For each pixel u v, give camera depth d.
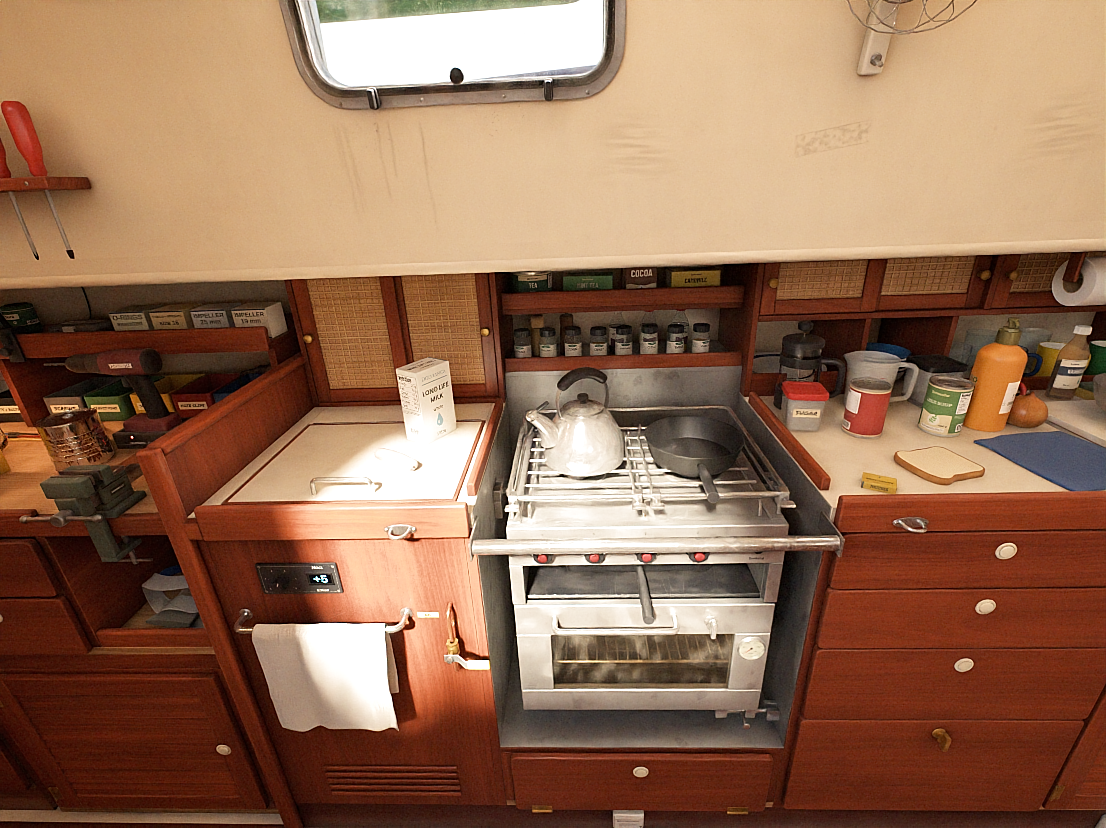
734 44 0.726
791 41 0.723
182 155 0.822
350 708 1.027
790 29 0.715
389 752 1.144
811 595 0.949
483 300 1.251
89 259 0.921
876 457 1.011
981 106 0.761
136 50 0.745
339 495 0.959
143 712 1.144
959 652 0.958
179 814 1.306
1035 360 1.337
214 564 0.952
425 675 1.047
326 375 1.329
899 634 0.946
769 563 0.952
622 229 0.872
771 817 1.197
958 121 0.773
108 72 0.761
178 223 0.882
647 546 0.844
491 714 1.086
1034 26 0.707
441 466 1.044
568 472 1.035
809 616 0.962
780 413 1.215
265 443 1.149
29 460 1.185
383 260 0.911
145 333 1.232
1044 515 0.837
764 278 1.200
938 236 0.867
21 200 0.866
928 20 0.667
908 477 0.940
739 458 1.139
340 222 0.875
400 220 0.871
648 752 1.118
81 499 0.900
